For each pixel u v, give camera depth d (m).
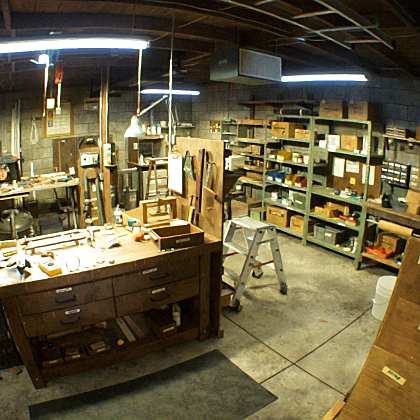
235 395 1.889
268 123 4.989
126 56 3.523
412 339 1.169
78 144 5.890
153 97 6.709
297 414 1.670
